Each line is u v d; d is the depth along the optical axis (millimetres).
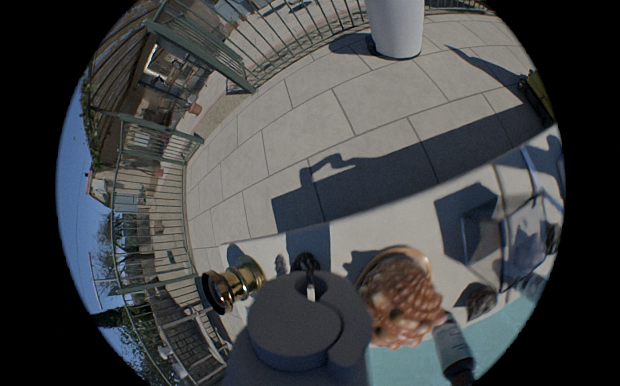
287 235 226
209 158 1403
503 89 259
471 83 390
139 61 1654
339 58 798
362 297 119
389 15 337
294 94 930
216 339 1299
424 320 64
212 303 181
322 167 778
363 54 717
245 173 1056
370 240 170
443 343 59
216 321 1237
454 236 120
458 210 122
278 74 1052
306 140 840
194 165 1637
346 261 180
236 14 2272
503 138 313
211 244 1243
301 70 938
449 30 385
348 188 704
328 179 756
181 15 434
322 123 804
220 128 1373
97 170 1399
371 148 670
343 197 711
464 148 446
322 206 755
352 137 719
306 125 852
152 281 4751
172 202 2180
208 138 1501
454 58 422
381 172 639
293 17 1193
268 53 1209
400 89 608
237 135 1182
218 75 1870
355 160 701
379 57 660
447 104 485
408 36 417
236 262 275
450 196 129
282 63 953
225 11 2009
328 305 62
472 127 418
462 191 121
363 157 684
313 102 849
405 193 580
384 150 640
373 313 94
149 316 3579
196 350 1144
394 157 616
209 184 1336
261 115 1059
